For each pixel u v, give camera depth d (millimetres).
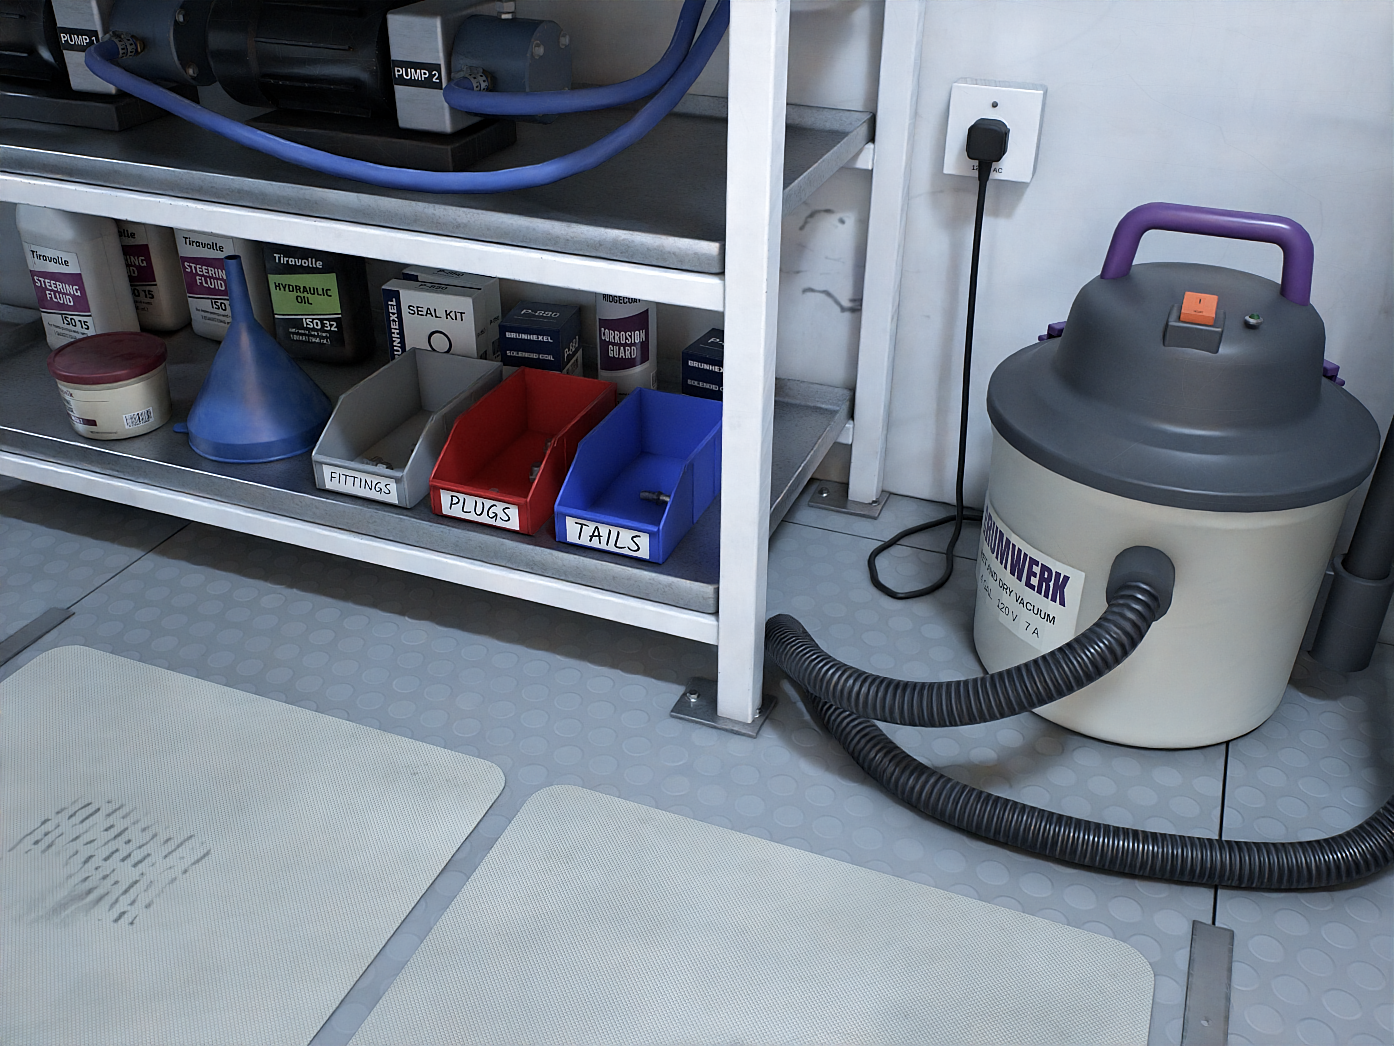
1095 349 1032
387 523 1200
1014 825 1000
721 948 931
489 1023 875
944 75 1252
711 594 1100
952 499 1468
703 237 1018
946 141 1249
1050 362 1109
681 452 1331
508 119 1155
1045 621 1099
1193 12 1149
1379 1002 897
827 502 1469
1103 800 1066
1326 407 1043
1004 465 1105
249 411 1318
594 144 1027
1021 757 1111
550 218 1055
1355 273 1202
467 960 920
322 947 929
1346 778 1091
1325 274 1212
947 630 1268
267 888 976
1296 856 969
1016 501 1093
